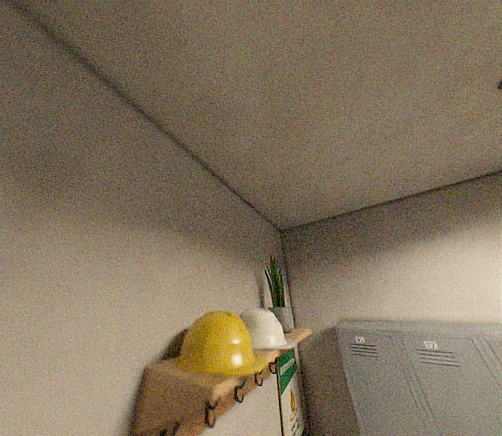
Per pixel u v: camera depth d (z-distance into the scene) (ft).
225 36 1.770
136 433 1.322
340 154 3.246
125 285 1.626
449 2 1.608
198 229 2.721
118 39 1.768
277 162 3.386
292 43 1.832
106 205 1.690
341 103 2.405
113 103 2.090
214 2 1.569
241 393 2.394
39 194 1.314
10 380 0.989
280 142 2.964
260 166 3.472
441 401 2.252
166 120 2.555
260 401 2.770
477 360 2.220
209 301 2.470
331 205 4.976
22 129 1.340
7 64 1.377
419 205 4.422
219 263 2.917
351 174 3.772
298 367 4.394
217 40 1.795
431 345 2.485
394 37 1.813
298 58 1.947
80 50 1.835
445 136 2.948
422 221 4.256
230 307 2.824
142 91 2.201
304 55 1.925
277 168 3.538
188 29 1.718
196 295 2.303
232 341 1.488
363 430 2.536
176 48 1.842
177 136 2.802
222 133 2.776
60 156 1.493
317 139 2.930
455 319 3.353
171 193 2.460
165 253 2.091
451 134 2.915
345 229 5.256
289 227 6.359
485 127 2.813
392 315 3.890
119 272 1.615
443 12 1.663
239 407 2.365
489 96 2.377
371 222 4.915
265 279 4.267
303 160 3.357
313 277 5.233
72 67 1.802
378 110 2.509
